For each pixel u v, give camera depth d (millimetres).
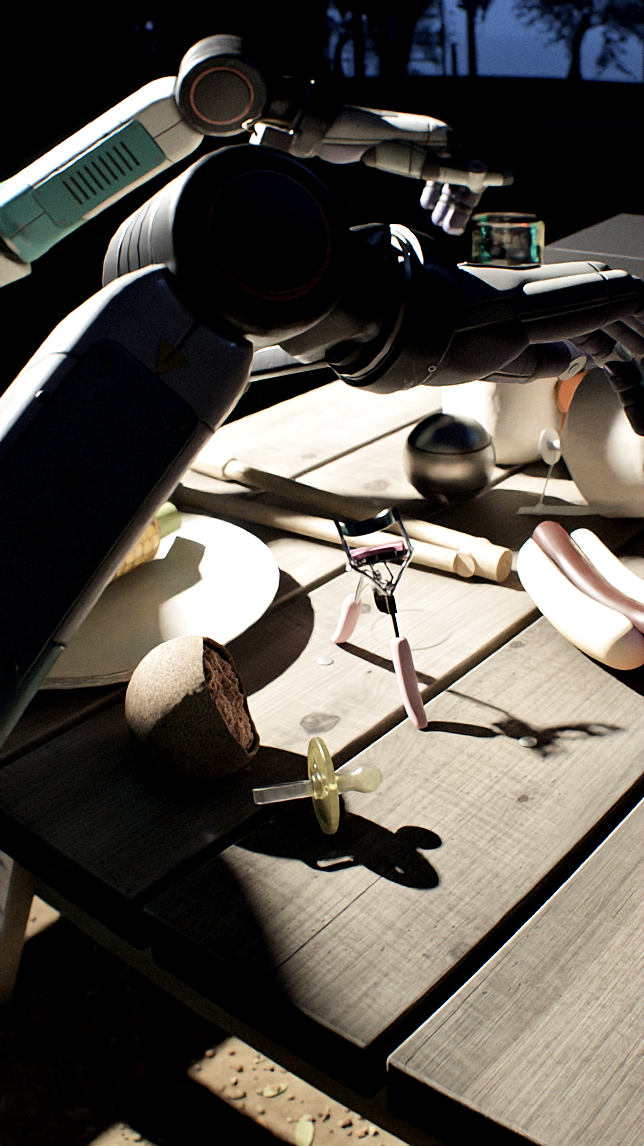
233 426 1090
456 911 496
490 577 774
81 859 539
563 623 678
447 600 760
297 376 3693
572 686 657
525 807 560
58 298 5037
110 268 402
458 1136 409
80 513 338
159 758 566
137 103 812
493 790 575
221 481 967
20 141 6211
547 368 521
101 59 6128
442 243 5066
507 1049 419
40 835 557
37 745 639
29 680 329
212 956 480
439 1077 409
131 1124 1188
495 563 766
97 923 1039
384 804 570
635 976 449
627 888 499
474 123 4642
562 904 494
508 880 512
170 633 730
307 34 3028
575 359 532
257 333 370
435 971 463
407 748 613
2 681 323
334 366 445
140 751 578
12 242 863
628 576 692
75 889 552
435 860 529
